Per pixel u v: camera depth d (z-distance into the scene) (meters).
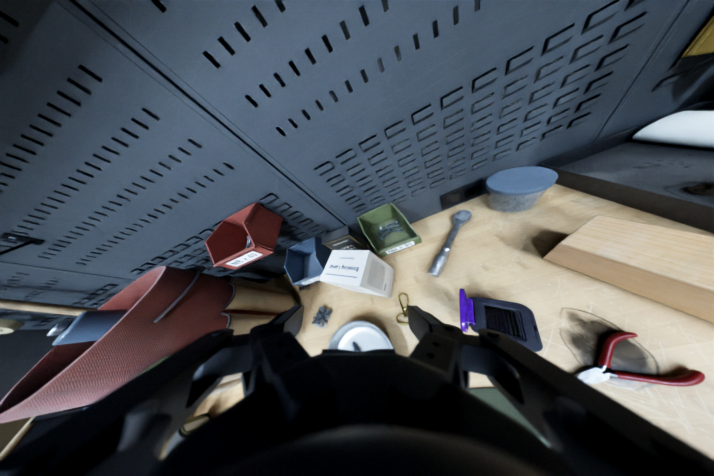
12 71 0.165
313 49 0.190
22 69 0.165
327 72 0.207
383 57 0.205
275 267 0.570
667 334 0.195
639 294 0.222
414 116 0.262
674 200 0.244
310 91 0.218
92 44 0.161
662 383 0.172
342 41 0.189
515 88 0.256
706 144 0.290
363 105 0.242
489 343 0.071
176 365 0.053
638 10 0.214
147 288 0.348
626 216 0.288
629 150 0.363
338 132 0.264
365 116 0.253
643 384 0.181
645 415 0.170
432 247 0.419
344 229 0.406
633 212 0.288
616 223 0.227
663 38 0.245
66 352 0.262
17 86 0.172
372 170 0.332
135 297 0.339
